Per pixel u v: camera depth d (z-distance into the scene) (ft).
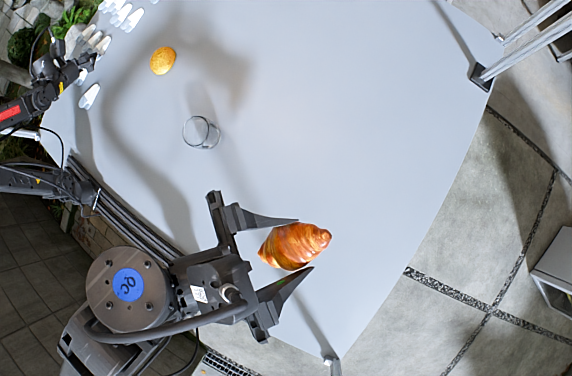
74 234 4.456
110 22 1.761
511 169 4.498
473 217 4.473
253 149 1.820
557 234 4.457
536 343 4.374
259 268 1.797
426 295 4.432
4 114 0.807
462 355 4.377
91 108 1.832
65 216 4.318
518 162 4.502
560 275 3.568
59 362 1.833
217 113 1.828
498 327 4.401
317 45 1.842
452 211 4.477
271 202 1.810
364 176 1.815
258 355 4.394
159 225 1.804
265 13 1.851
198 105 1.830
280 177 1.815
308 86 1.833
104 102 1.833
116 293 0.412
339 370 1.625
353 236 1.804
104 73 1.841
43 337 1.931
